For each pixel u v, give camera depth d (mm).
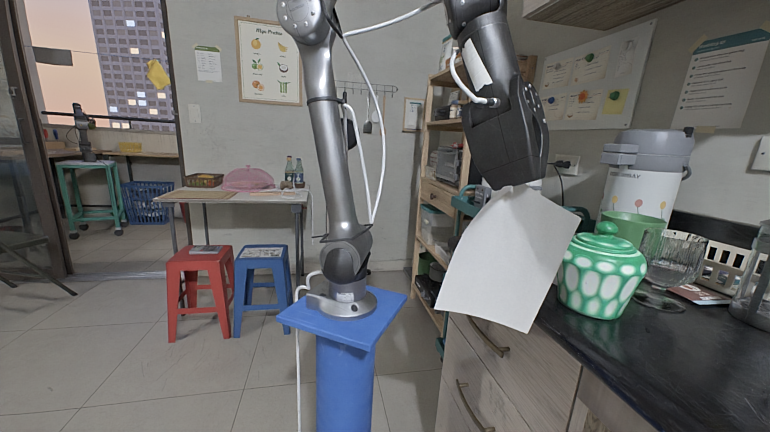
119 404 1275
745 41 714
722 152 753
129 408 1259
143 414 1236
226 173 2265
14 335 1644
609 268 443
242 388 1383
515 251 443
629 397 355
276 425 1217
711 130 773
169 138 3695
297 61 2167
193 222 2304
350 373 528
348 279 476
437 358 1649
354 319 504
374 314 527
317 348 544
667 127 869
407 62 2323
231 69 2106
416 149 2506
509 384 624
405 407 1334
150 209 3524
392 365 1579
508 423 627
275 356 1593
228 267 1885
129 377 1411
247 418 1240
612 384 375
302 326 488
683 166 733
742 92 719
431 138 2508
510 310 468
